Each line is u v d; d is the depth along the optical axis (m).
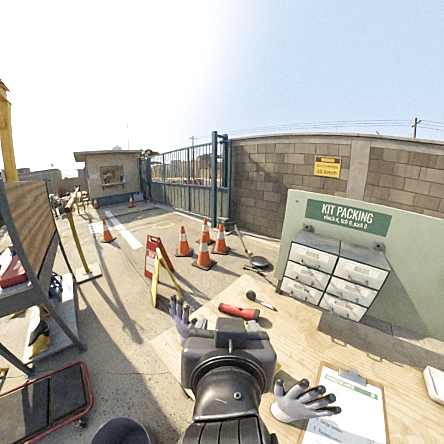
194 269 2.179
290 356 0.388
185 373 0.109
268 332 0.495
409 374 0.195
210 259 2.407
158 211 5.322
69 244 2.639
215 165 3.329
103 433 0.313
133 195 7.113
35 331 0.726
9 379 0.405
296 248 0.446
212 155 3.273
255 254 2.586
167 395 0.673
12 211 0.508
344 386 0.245
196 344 0.127
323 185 2.278
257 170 3.127
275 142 2.685
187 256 2.513
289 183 2.714
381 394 0.186
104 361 0.814
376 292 0.281
